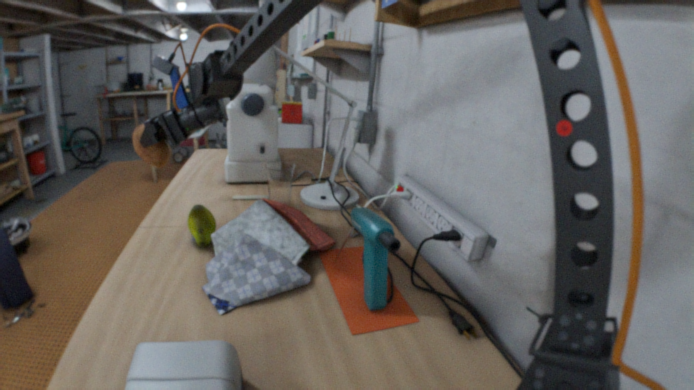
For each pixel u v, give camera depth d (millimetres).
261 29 319
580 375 123
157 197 2478
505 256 424
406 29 686
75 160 3387
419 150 673
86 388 247
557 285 144
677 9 154
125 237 1810
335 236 661
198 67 435
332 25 1324
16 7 1415
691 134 168
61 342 940
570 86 121
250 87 822
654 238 210
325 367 343
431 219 571
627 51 219
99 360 288
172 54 491
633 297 96
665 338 185
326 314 434
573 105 298
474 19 450
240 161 887
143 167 3246
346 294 479
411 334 404
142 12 2153
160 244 559
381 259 432
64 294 1204
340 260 571
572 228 134
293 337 385
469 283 509
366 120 892
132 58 4287
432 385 322
